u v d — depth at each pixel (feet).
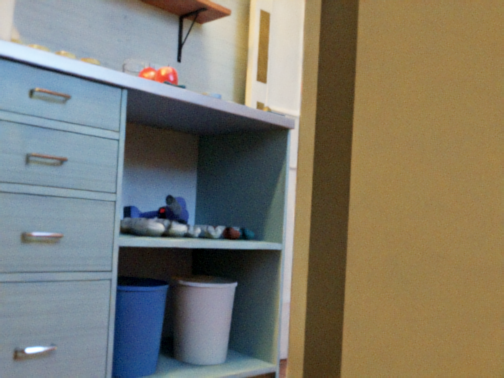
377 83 0.422
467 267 0.364
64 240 4.993
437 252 0.380
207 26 8.488
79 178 5.079
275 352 7.027
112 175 5.315
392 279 0.404
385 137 0.415
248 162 7.561
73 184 5.040
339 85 0.448
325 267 0.450
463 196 0.369
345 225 0.437
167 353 7.169
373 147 0.422
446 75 0.381
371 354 0.414
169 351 7.278
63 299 5.001
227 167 7.874
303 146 0.473
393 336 0.402
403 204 0.401
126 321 5.958
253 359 7.214
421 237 0.389
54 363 4.957
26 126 4.729
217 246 6.283
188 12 7.929
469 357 0.360
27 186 4.748
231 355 7.328
